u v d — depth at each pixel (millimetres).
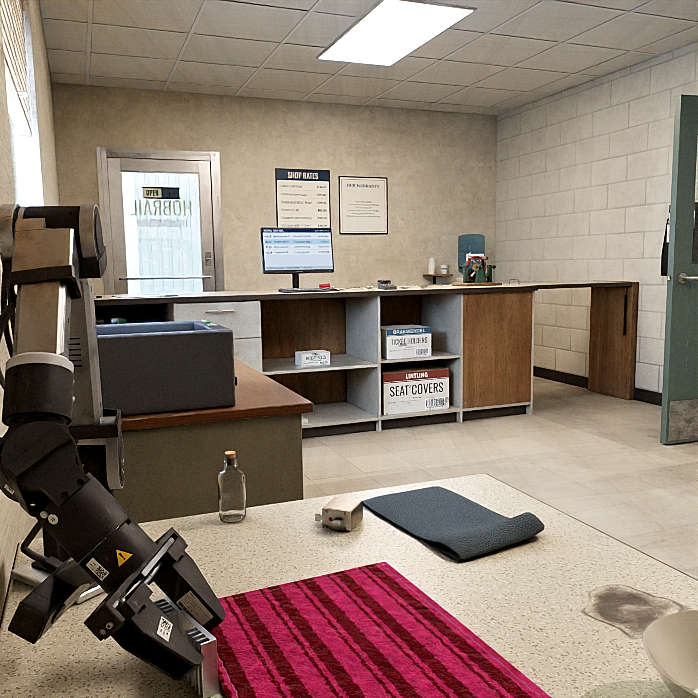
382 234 6652
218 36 4455
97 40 4475
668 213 5017
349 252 6549
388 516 992
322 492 3344
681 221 3920
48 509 575
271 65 5099
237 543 916
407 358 4565
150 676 621
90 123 5602
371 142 6503
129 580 573
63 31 4295
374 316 4475
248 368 2446
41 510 616
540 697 576
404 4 3897
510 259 6889
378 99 6207
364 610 725
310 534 942
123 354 1662
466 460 3846
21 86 2319
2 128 1300
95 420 797
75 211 697
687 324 4019
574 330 6056
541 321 6483
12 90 1991
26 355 608
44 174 3049
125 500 1684
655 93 5065
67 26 4207
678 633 598
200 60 4947
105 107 5629
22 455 561
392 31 4346
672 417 4065
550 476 3536
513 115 6702
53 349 628
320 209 6390
